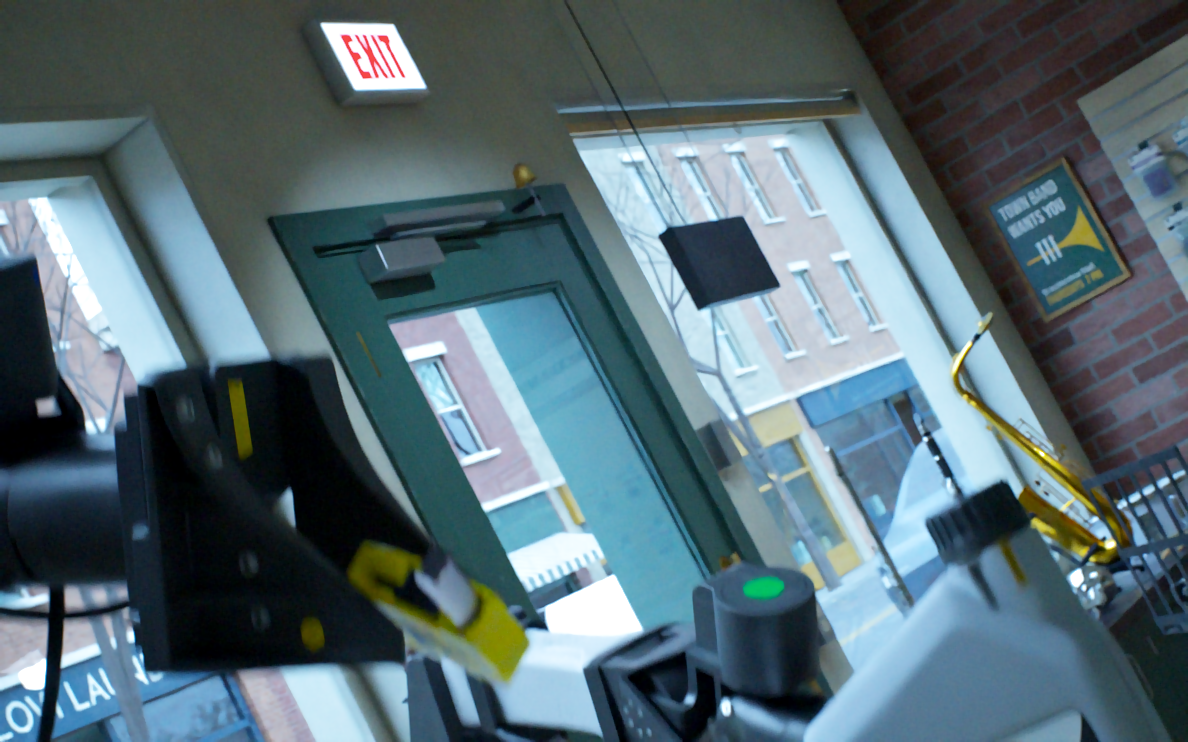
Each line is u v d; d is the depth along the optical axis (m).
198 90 4.121
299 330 4.011
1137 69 7.016
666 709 1.251
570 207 5.089
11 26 3.754
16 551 0.761
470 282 4.590
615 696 1.299
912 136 7.428
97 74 3.888
